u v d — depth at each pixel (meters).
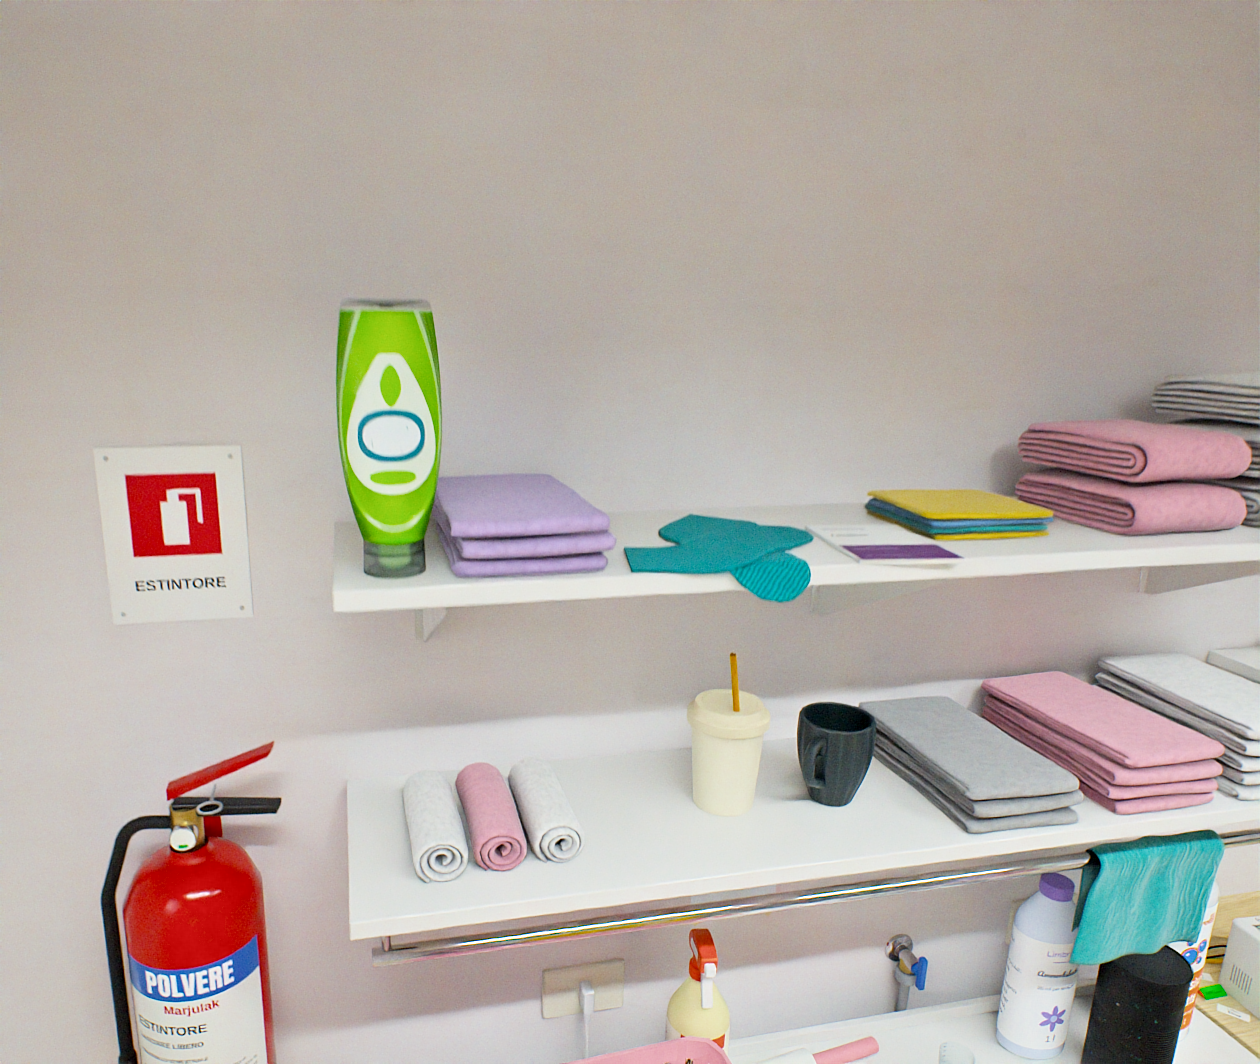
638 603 1.140
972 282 1.128
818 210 1.063
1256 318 1.233
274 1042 1.074
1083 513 1.051
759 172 1.037
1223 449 0.984
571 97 0.973
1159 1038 1.165
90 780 1.047
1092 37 1.082
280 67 0.907
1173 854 1.118
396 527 0.797
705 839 0.993
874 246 1.089
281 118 0.919
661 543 0.944
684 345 1.069
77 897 1.079
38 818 1.045
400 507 0.793
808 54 1.016
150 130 0.897
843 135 1.047
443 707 1.118
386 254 0.973
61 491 0.962
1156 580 1.283
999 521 0.974
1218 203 1.175
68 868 1.067
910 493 1.076
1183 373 1.229
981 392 1.170
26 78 0.864
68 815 1.051
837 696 1.240
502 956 1.228
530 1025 1.267
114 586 0.995
